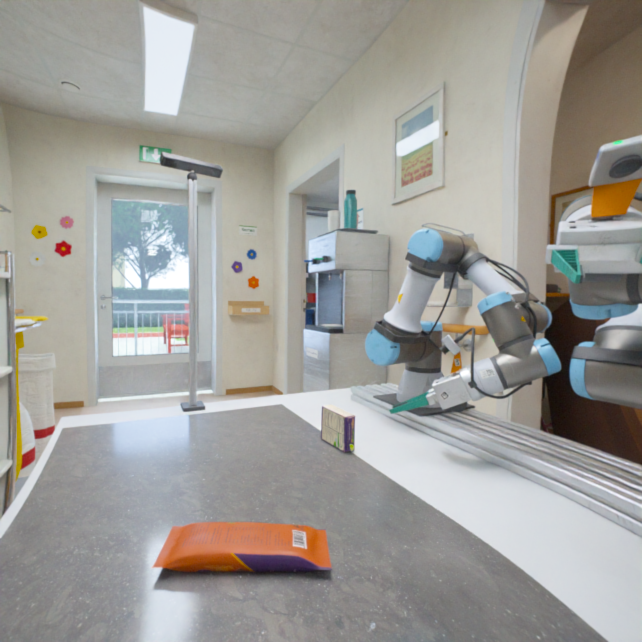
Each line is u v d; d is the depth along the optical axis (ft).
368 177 7.938
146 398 12.665
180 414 3.293
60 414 10.752
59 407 11.290
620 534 1.753
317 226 20.541
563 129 9.060
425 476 2.163
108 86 9.373
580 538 1.667
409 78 6.670
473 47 5.418
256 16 7.012
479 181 5.321
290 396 3.912
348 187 8.700
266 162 13.406
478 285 2.669
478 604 1.266
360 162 8.221
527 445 2.301
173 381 13.344
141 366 12.935
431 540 1.560
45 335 11.120
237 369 13.323
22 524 1.684
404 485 2.058
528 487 2.028
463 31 5.597
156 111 10.381
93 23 7.465
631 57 8.374
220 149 12.794
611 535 1.732
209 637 1.124
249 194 13.226
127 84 9.269
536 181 4.881
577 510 1.858
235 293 13.182
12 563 1.479
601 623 1.334
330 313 8.055
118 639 1.148
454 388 2.207
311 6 6.778
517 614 1.263
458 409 2.249
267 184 13.452
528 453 2.152
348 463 2.317
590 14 7.764
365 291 7.030
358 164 8.297
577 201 1.702
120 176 11.695
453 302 5.310
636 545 1.713
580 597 1.393
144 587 1.301
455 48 5.709
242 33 7.447
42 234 10.959
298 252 12.418
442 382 2.235
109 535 1.576
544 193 5.018
